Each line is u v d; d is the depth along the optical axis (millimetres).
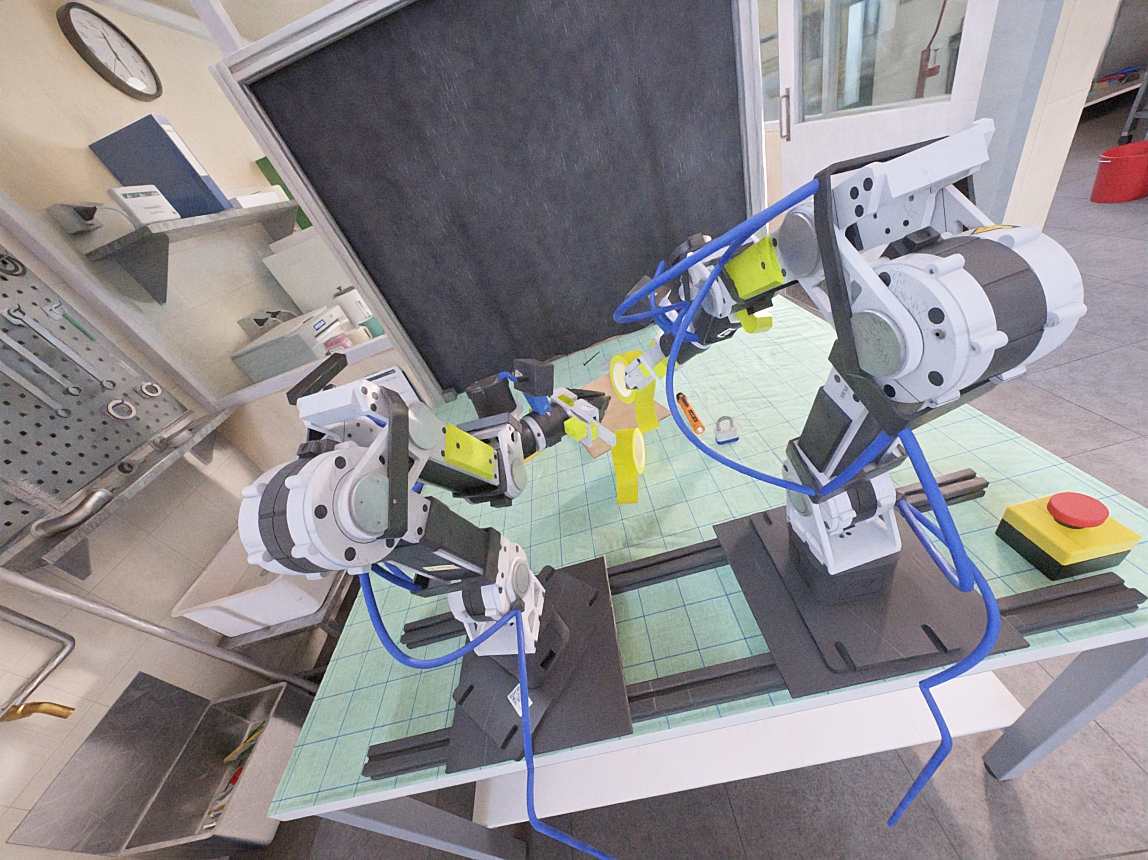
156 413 1336
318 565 250
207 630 1295
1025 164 1215
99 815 960
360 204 1029
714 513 643
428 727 529
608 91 946
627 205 1090
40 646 957
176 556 1278
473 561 372
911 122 1463
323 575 278
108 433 1197
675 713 448
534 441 574
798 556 462
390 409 300
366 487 264
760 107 936
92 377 1202
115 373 1261
